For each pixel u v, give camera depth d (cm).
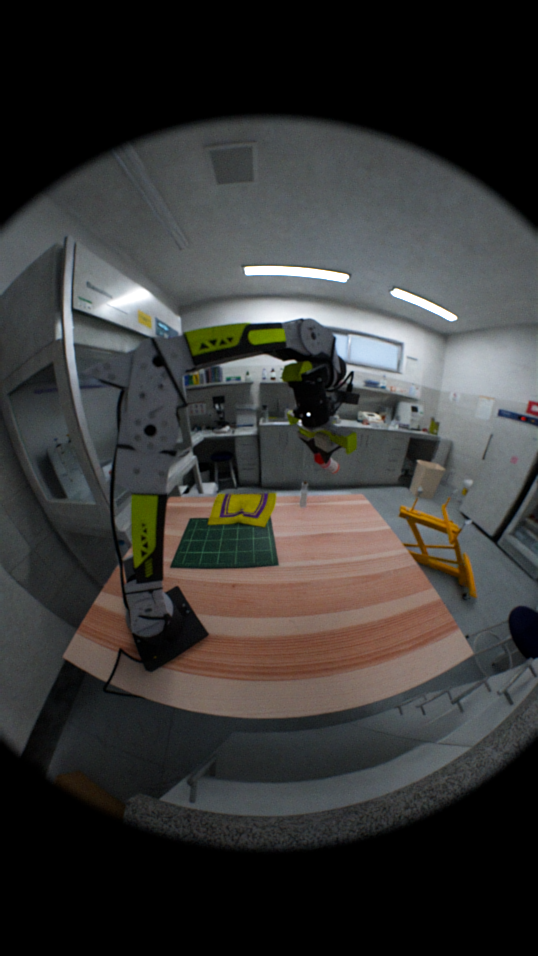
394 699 41.9
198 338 12.6
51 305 17.3
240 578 39.8
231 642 26.2
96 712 27.6
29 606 30.8
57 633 38.7
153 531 17.1
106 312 34.2
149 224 40.0
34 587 41.2
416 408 204.3
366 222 44.3
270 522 58.8
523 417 74.2
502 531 116.3
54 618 40.6
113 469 17.4
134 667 18.5
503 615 52.4
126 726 27.9
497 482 112.9
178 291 139.3
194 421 259.0
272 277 133.3
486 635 48.6
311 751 17.5
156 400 13.0
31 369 24.9
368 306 170.9
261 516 61.6
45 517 56.2
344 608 31.6
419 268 71.2
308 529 55.5
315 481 238.7
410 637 22.7
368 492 230.1
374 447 215.1
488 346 110.9
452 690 24.1
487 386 134.3
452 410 209.3
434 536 142.6
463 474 201.7
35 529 49.2
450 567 98.4
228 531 54.8
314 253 89.8
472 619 62.5
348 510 63.8
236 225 58.6
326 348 22.2
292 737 28.4
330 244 75.3
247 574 40.9
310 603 33.5
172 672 19.5
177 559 43.7
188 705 15.0
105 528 56.7
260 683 19.6
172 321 78.4
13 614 22.5
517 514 86.9
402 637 23.2
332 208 39.2
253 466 237.5
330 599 33.9
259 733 33.5
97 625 23.3
